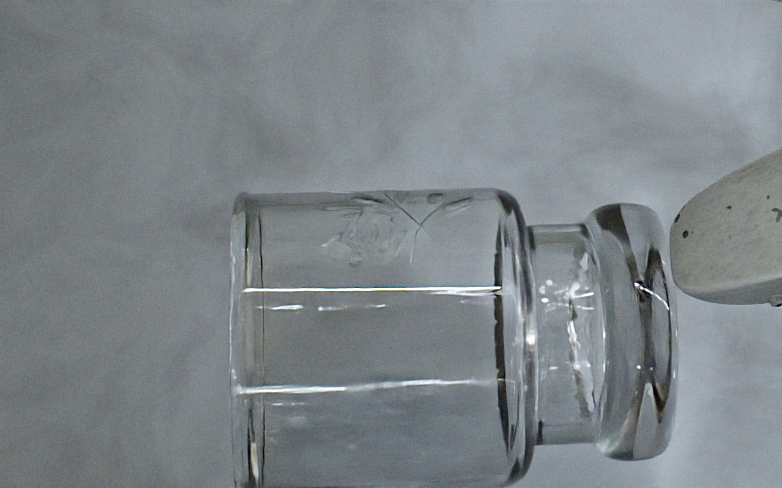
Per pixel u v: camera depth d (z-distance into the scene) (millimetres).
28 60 488
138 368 449
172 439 440
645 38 488
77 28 492
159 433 441
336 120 478
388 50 488
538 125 477
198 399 445
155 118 480
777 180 288
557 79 483
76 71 486
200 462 438
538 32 489
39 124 479
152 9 495
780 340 449
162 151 475
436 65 485
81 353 451
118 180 472
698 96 480
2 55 489
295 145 475
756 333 450
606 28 489
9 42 491
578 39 488
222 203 468
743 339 449
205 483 435
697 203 297
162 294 457
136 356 450
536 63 485
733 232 288
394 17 492
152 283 459
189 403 444
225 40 490
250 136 477
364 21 492
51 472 437
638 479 434
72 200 469
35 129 479
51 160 475
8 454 439
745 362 447
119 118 480
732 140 474
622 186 468
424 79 483
